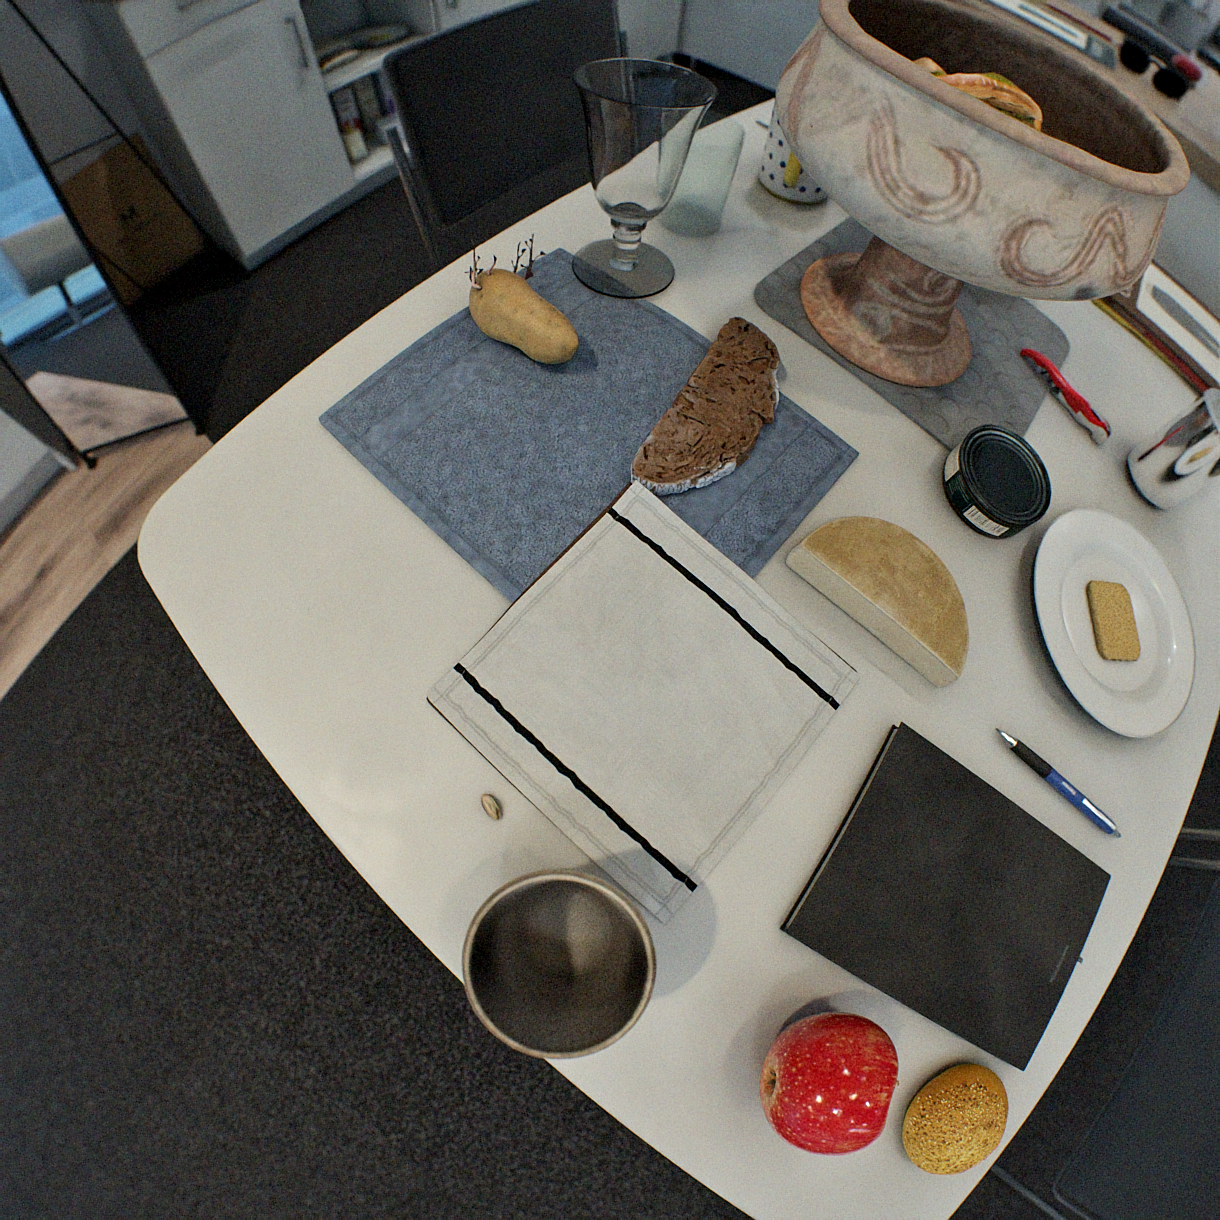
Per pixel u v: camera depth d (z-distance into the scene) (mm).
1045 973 288
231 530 382
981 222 239
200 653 353
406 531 384
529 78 650
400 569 375
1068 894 304
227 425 1281
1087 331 486
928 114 217
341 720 343
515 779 334
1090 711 337
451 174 682
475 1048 893
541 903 306
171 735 1044
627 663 353
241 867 973
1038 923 299
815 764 343
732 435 395
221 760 1034
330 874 980
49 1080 778
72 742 1024
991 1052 273
